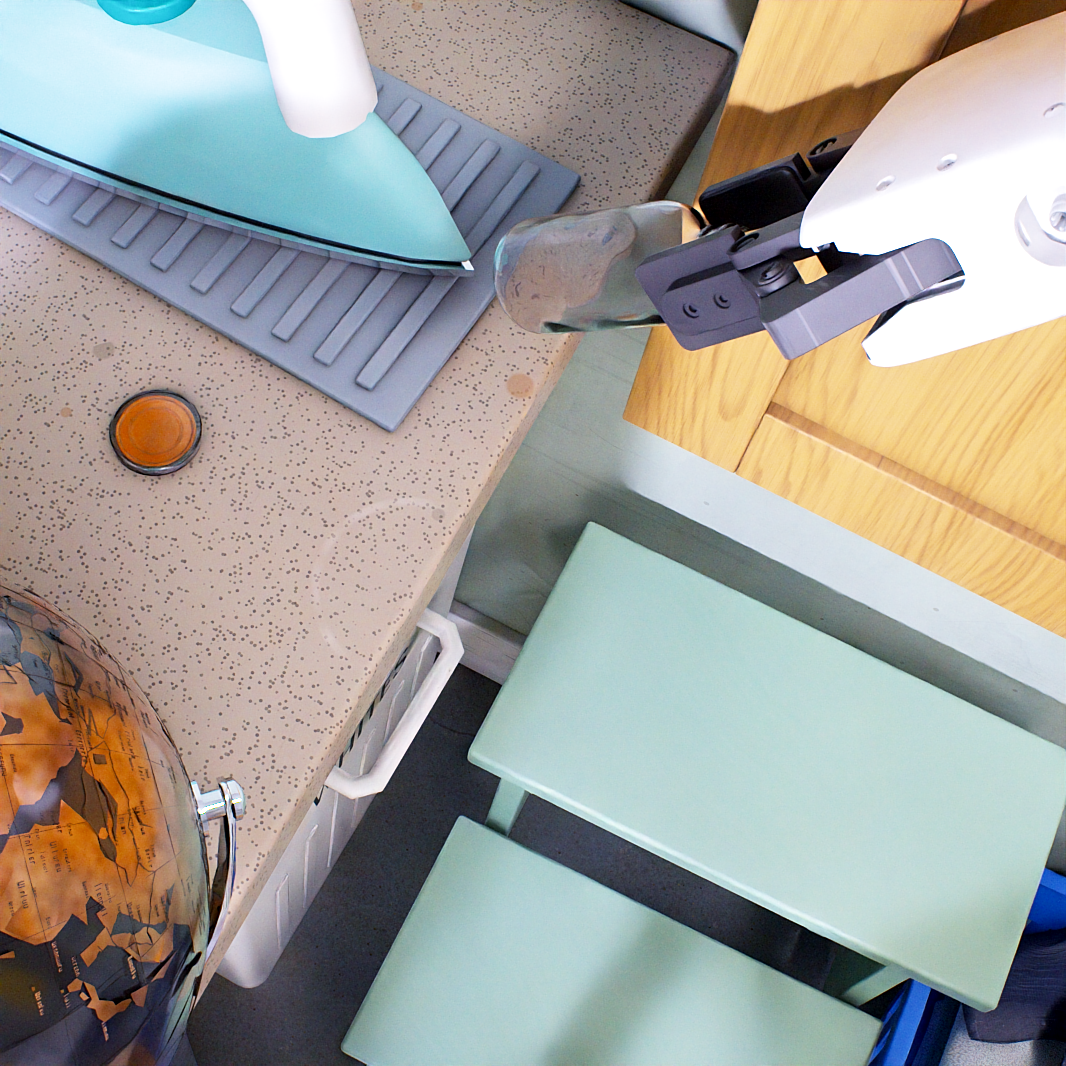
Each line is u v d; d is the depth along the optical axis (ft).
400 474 1.958
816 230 1.273
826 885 3.153
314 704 1.820
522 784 3.212
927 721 3.329
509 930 3.862
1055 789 3.289
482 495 1.997
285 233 2.038
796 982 3.873
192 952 1.330
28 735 1.197
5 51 1.936
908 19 1.526
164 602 1.855
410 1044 3.719
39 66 1.933
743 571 3.702
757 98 1.721
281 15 1.734
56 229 2.047
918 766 3.283
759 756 3.259
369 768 4.165
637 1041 3.773
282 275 2.049
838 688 3.342
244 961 3.845
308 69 1.792
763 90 1.706
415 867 4.724
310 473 1.947
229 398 1.981
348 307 2.037
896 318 1.273
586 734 3.244
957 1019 4.300
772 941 4.730
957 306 1.233
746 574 3.707
